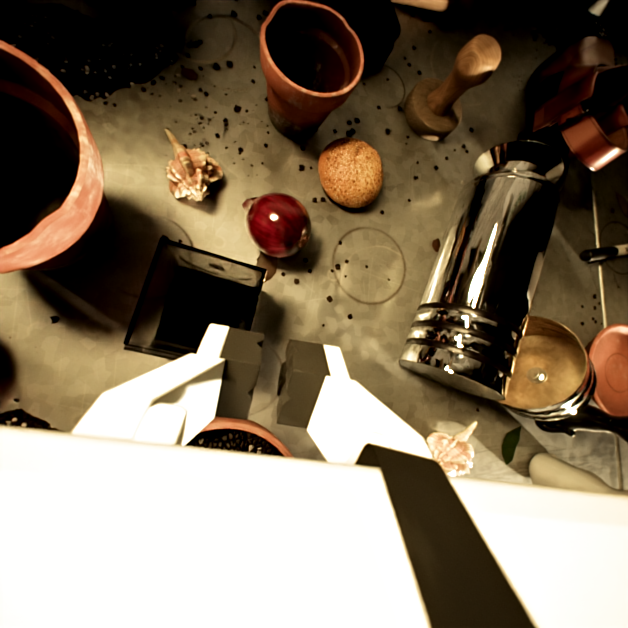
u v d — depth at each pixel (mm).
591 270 427
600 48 418
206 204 296
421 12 395
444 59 397
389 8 327
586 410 328
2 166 226
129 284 271
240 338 77
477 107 403
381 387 325
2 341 243
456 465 304
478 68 294
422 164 370
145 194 283
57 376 250
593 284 425
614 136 361
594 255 409
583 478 319
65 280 259
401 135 366
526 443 367
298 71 306
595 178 450
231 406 74
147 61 295
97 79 280
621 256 447
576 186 437
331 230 329
